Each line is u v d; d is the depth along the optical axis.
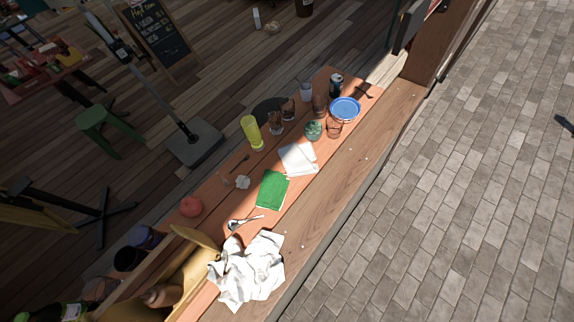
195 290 0.723
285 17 3.357
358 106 1.032
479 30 2.739
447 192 1.773
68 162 2.346
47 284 1.732
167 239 0.573
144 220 1.919
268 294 0.657
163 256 0.831
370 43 2.826
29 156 2.451
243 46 3.087
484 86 2.279
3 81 1.749
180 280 0.775
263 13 3.486
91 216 1.940
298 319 1.453
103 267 1.753
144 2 2.287
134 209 1.983
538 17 2.746
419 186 1.817
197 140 2.210
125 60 1.415
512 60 2.420
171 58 2.634
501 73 2.343
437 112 2.174
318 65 2.715
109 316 0.548
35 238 1.941
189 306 0.739
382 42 2.810
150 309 0.686
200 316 0.721
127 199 2.043
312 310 1.468
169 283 0.774
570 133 1.915
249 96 2.566
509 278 1.445
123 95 2.819
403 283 1.492
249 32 3.252
